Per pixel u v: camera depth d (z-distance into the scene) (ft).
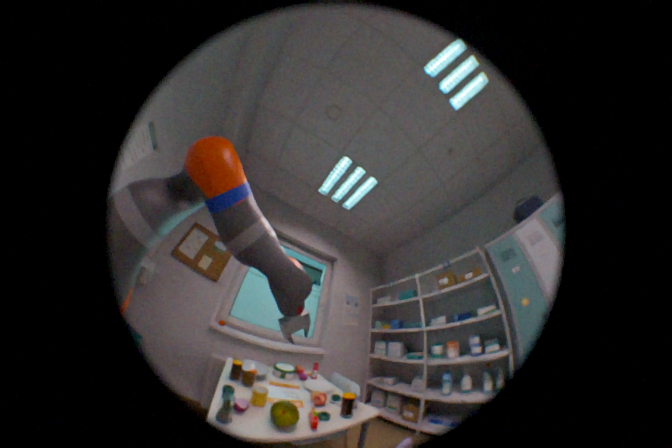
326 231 6.712
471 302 2.765
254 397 0.721
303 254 5.648
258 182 5.252
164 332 1.003
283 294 0.949
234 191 0.678
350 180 4.905
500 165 2.397
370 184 4.822
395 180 4.412
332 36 1.092
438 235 5.369
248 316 3.168
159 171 1.226
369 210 5.739
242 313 3.104
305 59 1.679
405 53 1.189
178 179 0.500
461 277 2.922
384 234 6.811
